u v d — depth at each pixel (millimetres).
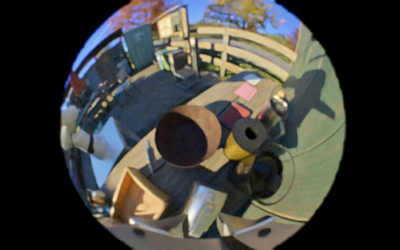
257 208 104
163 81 1960
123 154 338
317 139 63
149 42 2081
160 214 110
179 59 1748
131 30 1054
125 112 1503
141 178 167
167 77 2054
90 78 1064
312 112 105
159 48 6039
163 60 1963
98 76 1458
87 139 174
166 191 181
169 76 2074
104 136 359
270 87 399
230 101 333
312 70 97
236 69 1470
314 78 92
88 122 463
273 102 216
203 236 101
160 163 222
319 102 73
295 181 72
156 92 1729
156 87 1844
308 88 144
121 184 135
